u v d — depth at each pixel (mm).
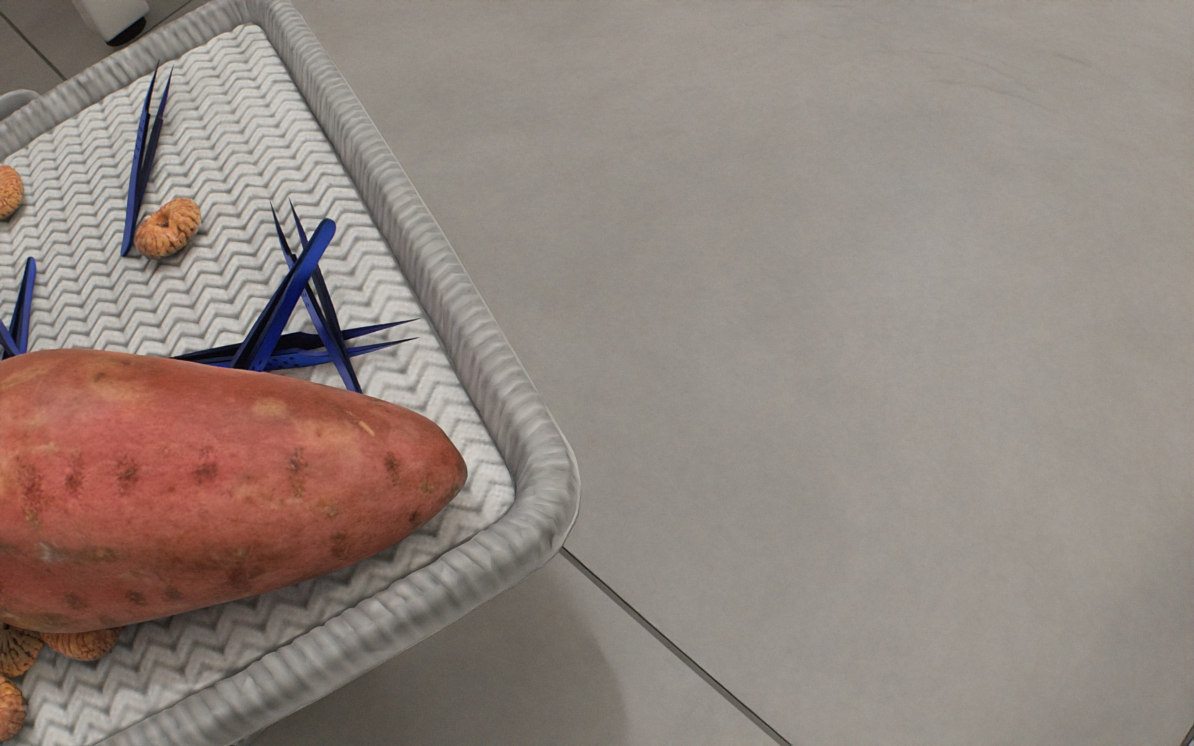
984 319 479
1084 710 373
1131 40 575
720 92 589
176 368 260
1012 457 439
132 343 359
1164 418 435
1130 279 479
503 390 307
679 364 491
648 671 414
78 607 255
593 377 495
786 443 461
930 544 424
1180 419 433
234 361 323
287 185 391
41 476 234
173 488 243
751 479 454
